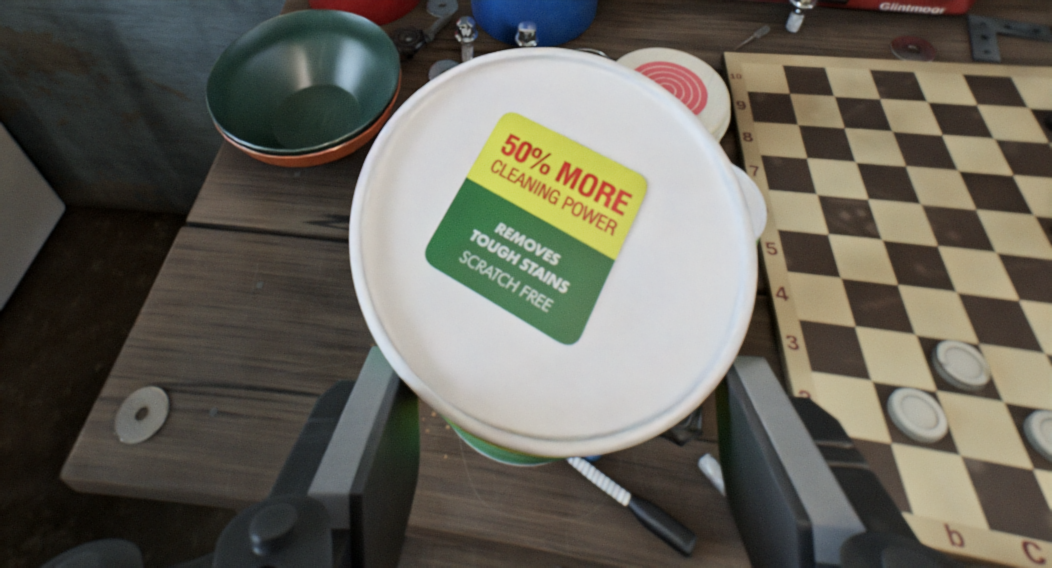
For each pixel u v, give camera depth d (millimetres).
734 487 117
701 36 784
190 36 1145
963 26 775
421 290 125
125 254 1488
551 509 502
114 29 1160
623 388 117
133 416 555
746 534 112
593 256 126
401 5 811
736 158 677
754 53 764
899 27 779
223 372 572
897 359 546
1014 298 574
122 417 555
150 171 1443
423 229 130
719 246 126
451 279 126
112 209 1561
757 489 104
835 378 538
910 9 775
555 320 122
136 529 1179
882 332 558
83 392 1318
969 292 577
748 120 690
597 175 133
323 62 745
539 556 501
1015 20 777
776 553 97
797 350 551
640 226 128
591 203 130
